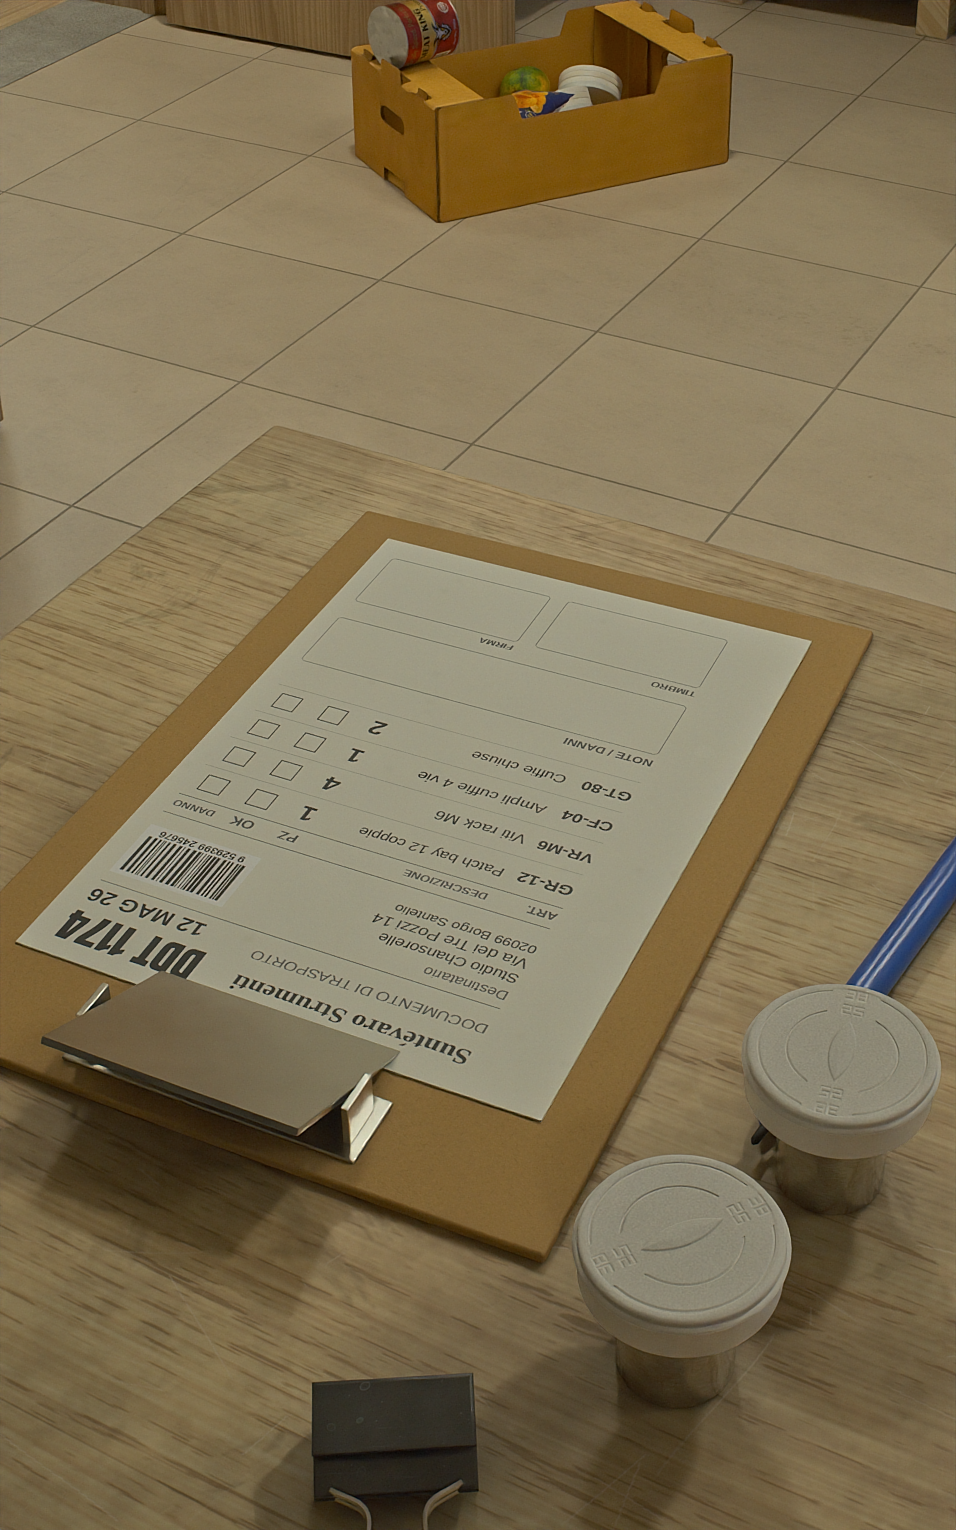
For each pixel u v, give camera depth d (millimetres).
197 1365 425
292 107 3390
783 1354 431
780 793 587
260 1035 494
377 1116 480
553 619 657
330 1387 402
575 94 3212
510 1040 503
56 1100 487
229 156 3206
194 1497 399
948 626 664
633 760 597
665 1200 417
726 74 3133
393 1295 442
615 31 3342
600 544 703
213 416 2499
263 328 2702
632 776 591
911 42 3719
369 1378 424
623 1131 483
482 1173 468
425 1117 482
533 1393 422
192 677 634
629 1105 490
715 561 695
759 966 531
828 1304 442
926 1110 448
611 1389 423
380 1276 446
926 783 596
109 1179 467
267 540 702
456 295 2794
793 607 673
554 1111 484
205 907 541
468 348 2661
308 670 632
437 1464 395
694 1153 478
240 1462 406
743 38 3719
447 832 569
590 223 3005
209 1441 410
